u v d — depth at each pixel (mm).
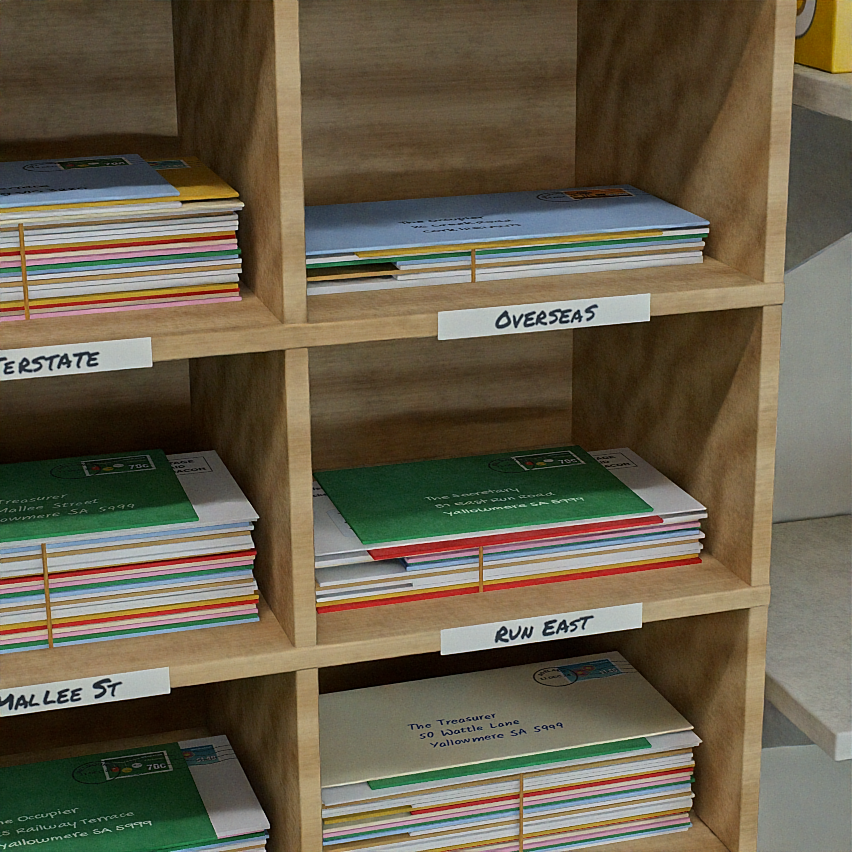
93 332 904
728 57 996
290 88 882
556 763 1072
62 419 1163
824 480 1347
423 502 1062
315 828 997
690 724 1107
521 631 997
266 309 942
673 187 1076
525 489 1081
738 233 1005
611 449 1152
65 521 963
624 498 1065
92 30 1103
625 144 1135
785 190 972
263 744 1068
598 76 1163
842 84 966
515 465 1120
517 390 1247
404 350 1216
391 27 1154
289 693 986
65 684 930
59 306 931
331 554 1005
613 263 1008
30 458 1164
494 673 1174
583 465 1119
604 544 1046
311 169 1164
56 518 968
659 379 1121
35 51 1097
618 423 1188
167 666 946
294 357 920
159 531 965
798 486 1342
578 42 1188
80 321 924
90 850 1005
